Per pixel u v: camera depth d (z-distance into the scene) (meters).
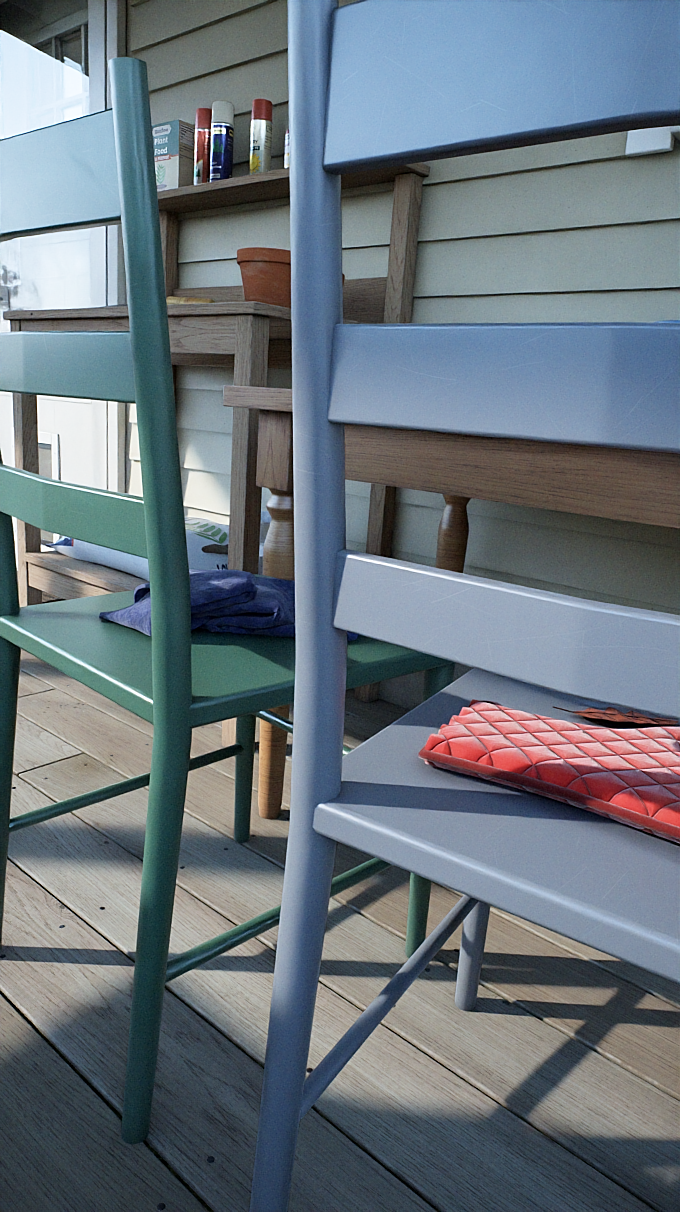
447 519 1.648
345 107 0.405
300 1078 0.592
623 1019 0.985
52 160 0.618
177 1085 0.846
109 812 1.381
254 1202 0.613
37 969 0.999
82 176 0.598
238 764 1.277
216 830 1.358
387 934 1.113
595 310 1.519
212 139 1.960
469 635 0.443
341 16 0.399
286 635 0.907
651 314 1.453
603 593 1.595
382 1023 0.958
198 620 0.899
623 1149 0.808
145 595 0.945
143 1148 0.773
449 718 0.706
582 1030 0.962
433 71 0.372
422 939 1.059
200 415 2.294
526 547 1.684
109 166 0.577
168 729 0.691
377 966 1.048
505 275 1.623
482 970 1.054
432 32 0.370
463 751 0.586
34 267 2.710
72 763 1.550
